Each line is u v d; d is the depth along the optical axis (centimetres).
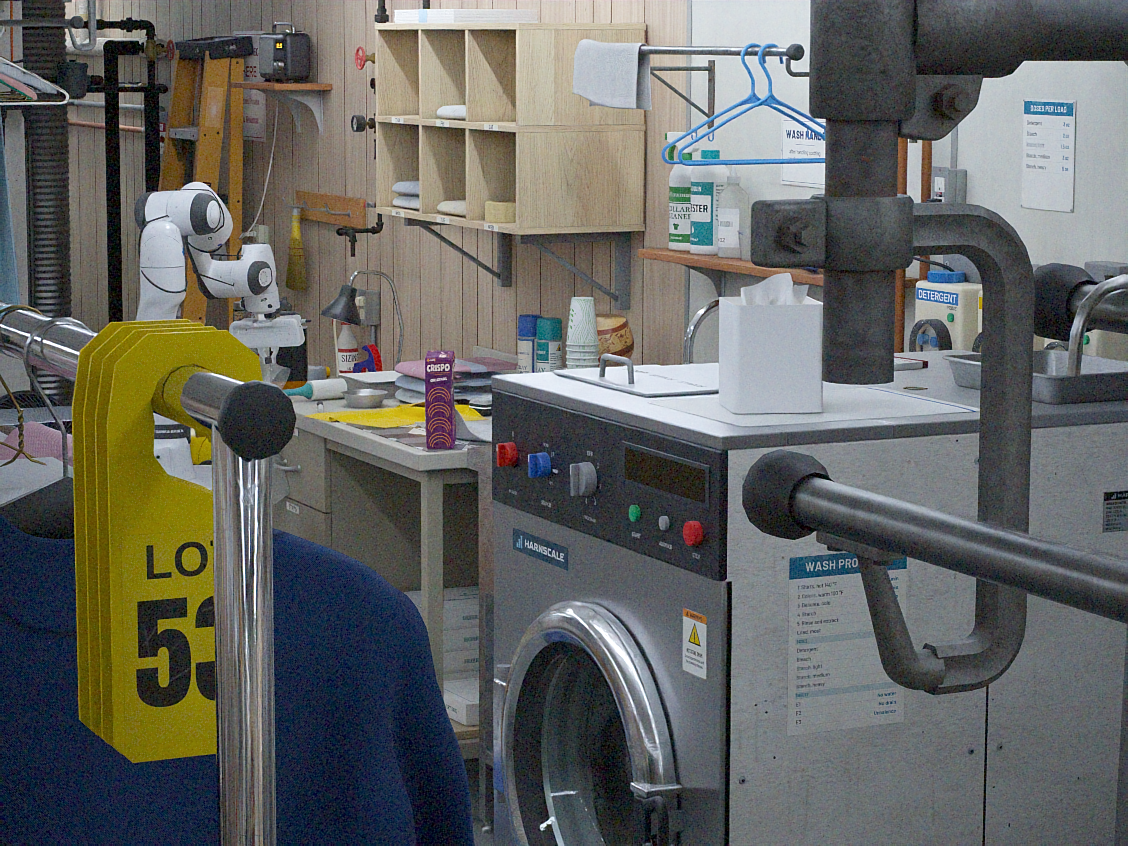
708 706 388.3
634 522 404.4
